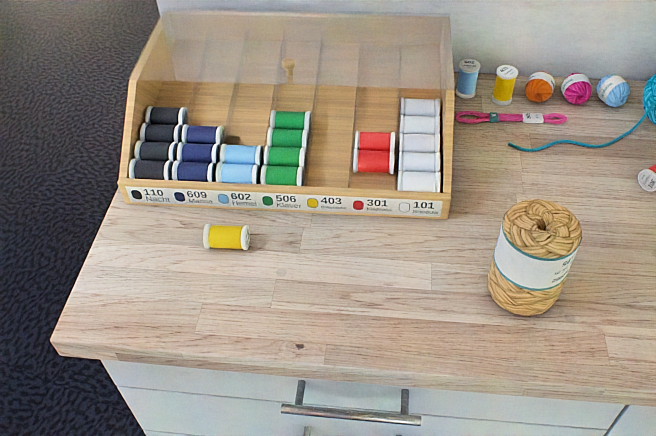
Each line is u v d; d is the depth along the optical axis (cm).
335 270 78.1
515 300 70.3
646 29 94.9
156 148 85.0
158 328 73.4
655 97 91.4
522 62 101.8
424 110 86.7
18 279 185.7
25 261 190.1
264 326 73.1
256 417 89.3
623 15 93.7
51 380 163.7
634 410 75.9
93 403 159.1
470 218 82.9
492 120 94.8
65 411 157.9
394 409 82.6
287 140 85.1
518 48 100.0
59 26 276.7
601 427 80.1
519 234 64.9
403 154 82.7
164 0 100.6
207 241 79.0
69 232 197.2
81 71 253.6
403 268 77.9
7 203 206.4
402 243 80.5
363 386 78.7
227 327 73.2
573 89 94.8
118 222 84.4
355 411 76.1
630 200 84.1
